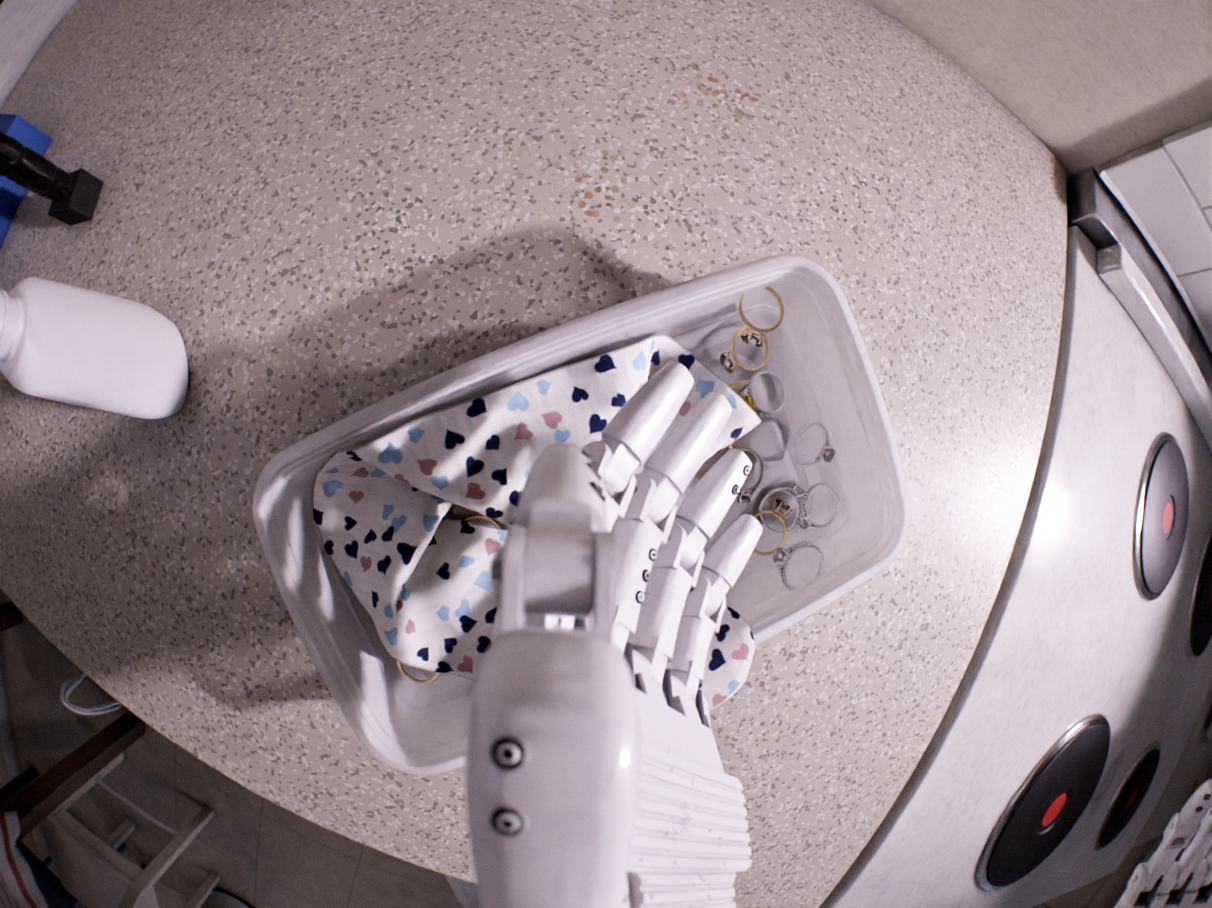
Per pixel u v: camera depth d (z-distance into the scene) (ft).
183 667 0.655
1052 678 0.927
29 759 2.764
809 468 0.800
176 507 0.652
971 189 0.850
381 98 0.679
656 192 0.752
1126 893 0.309
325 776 0.699
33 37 0.396
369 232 0.690
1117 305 0.942
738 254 0.774
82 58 0.514
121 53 0.548
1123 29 0.418
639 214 0.749
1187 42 0.295
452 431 0.609
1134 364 0.958
